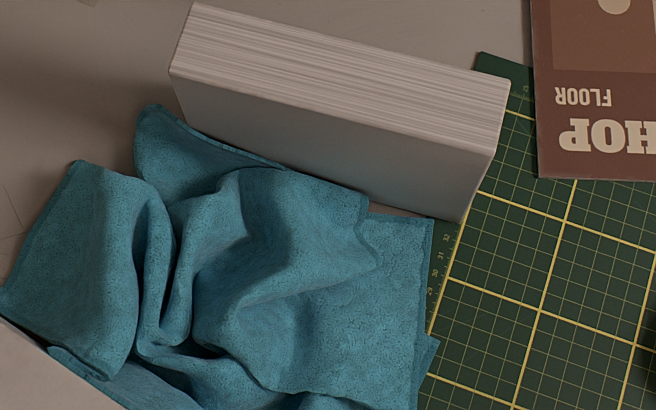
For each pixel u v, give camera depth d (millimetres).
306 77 466
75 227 554
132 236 531
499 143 583
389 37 610
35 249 553
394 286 548
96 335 487
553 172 572
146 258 518
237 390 508
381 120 457
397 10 616
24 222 567
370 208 571
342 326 524
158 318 504
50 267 548
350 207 549
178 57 470
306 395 509
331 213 551
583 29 606
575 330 544
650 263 558
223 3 617
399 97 461
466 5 618
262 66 468
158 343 510
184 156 573
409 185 523
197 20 477
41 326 523
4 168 579
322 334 521
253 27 475
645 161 575
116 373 479
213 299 524
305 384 507
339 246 548
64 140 585
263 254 543
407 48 607
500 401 531
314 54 470
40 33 609
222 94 474
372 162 505
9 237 564
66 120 589
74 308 520
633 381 535
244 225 547
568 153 577
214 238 532
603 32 605
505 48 607
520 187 573
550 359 539
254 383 512
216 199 527
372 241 562
